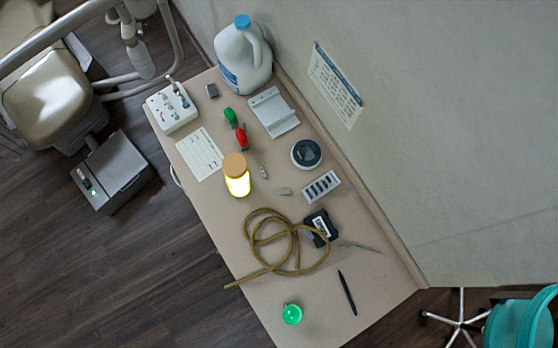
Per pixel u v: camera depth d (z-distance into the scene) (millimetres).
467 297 1742
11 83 1412
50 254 1720
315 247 949
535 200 414
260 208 974
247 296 904
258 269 926
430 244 773
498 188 478
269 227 960
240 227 957
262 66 971
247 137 1034
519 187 434
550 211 395
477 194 533
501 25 335
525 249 474
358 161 918
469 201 562
